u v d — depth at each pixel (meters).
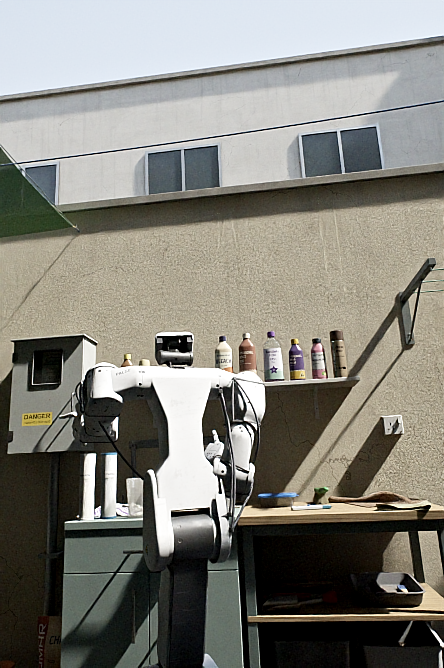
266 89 7.093
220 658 1.664
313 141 6.777
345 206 2.566
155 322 2.538
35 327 2.616
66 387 2.338
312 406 2.335
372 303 2.421
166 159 6.999
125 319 2.563
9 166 2.068
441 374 2.298
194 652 1.334
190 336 1.587
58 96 7.526
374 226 2.519
